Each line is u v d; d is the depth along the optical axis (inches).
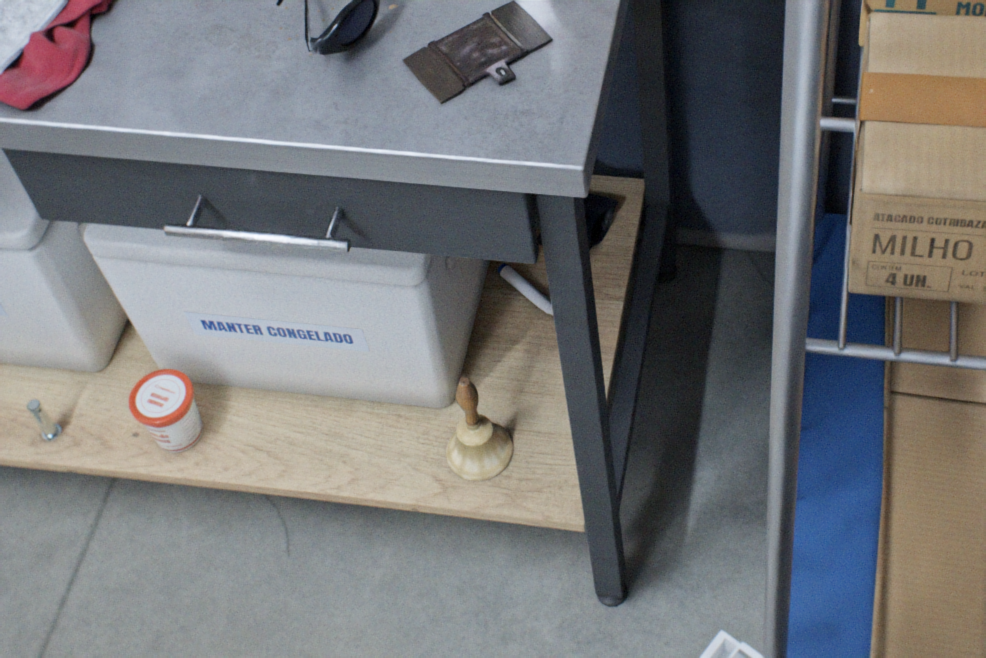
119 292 72.83
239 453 75.96
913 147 43.68
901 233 44.00
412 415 76.50
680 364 86.38
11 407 78.82
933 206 42.88
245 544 81.59
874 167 43.34
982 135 43.74
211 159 52.75
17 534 83.17
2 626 79.94
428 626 77.86
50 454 76.87
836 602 70.22
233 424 77.04
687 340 87.35
